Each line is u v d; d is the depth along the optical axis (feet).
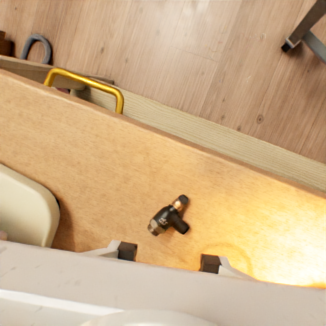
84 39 3.870
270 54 3.395
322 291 0.374
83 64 3.933
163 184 0.906
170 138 0.883
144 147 0.899
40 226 0.918
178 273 0.374
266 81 3.455
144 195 0.927
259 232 0.864
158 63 3.706
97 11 3.767
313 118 3.407
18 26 4.053
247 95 3.531
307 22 2.320
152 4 3.598
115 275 0.347
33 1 3.940
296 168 2.862
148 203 0.928
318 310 0.325
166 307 0.295
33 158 0.996
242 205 0.862
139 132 0.895
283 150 2.861
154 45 3.678
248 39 3.421
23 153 1.002
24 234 0.938
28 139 0.988
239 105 3.572
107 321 0.202
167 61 3.676
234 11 3.402
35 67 2.347
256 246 0.873
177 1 3.526
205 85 3.622
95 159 0.944
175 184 0.897
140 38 3.703
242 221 0.870
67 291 0.299
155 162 0.900
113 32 3.767
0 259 0.344
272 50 3.383
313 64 3.310
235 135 2.941
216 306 0.309
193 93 3.672
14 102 0.976
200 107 3.682
